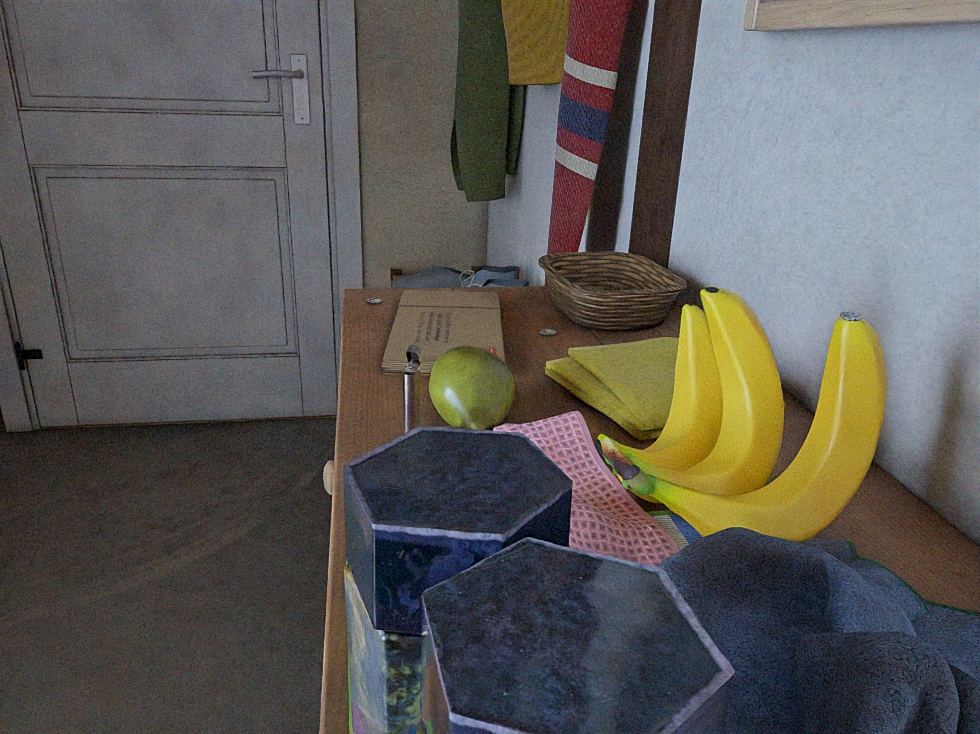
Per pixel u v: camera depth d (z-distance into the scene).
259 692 1.420
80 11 1.936
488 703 0.176
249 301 2.292
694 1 0.850
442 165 2.223
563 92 1.061
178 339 2.303
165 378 2.337
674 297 0.812
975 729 0.271
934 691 0.273
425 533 0.240
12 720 1.343
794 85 0.663
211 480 2.100
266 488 2.072
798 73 0.656
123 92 2.023
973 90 0.470
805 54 0.645
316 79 2.080
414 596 0.249
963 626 0.396
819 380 0.639
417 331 0.757
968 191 0.476
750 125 0.739
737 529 0.398
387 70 2.100
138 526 1.890
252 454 2.240
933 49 0.501
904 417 0.539
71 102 2.017
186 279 2.237
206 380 2.361
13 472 2.103
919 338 0.522
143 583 1.693
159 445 2.271
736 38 0.761
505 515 0.248
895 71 0.538
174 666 1.472
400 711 0.268
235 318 2.306
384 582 0.249
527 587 0.216
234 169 2.139
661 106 0.951
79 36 1.957
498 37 1.694
